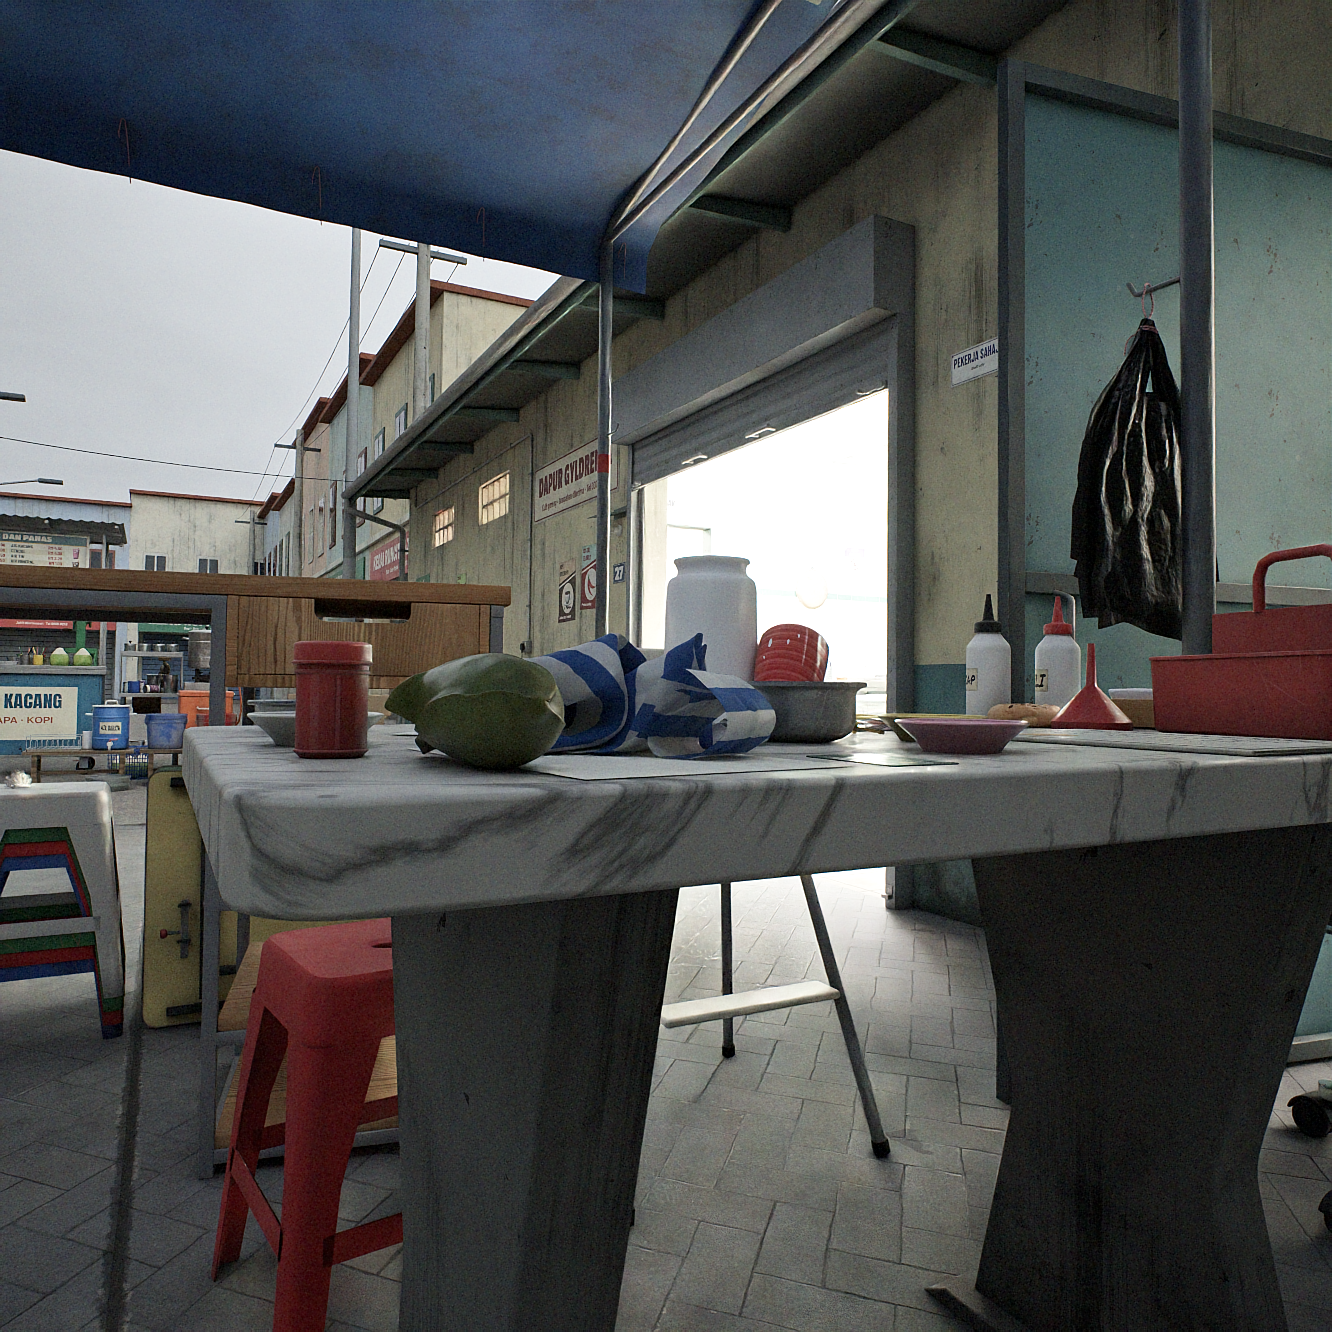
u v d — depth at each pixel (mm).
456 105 2590
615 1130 607
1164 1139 1031
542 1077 573
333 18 2283
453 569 9173
